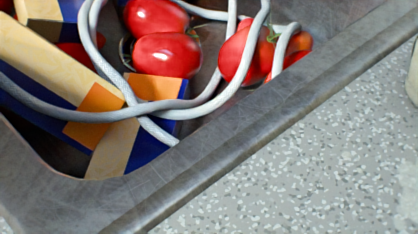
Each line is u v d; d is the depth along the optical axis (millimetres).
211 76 693
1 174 404
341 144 415
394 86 445
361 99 439
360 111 432
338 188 393
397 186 393
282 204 387
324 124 426
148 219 379
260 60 630
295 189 394
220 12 743
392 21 484
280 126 421
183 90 643
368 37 474
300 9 734
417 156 406
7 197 392
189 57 649
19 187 398
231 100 670
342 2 677
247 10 760
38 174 404
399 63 459
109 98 602
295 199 389
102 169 584
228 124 425
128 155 593
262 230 376
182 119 615
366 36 475
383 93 441
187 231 377
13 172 406
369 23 484
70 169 619
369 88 445
